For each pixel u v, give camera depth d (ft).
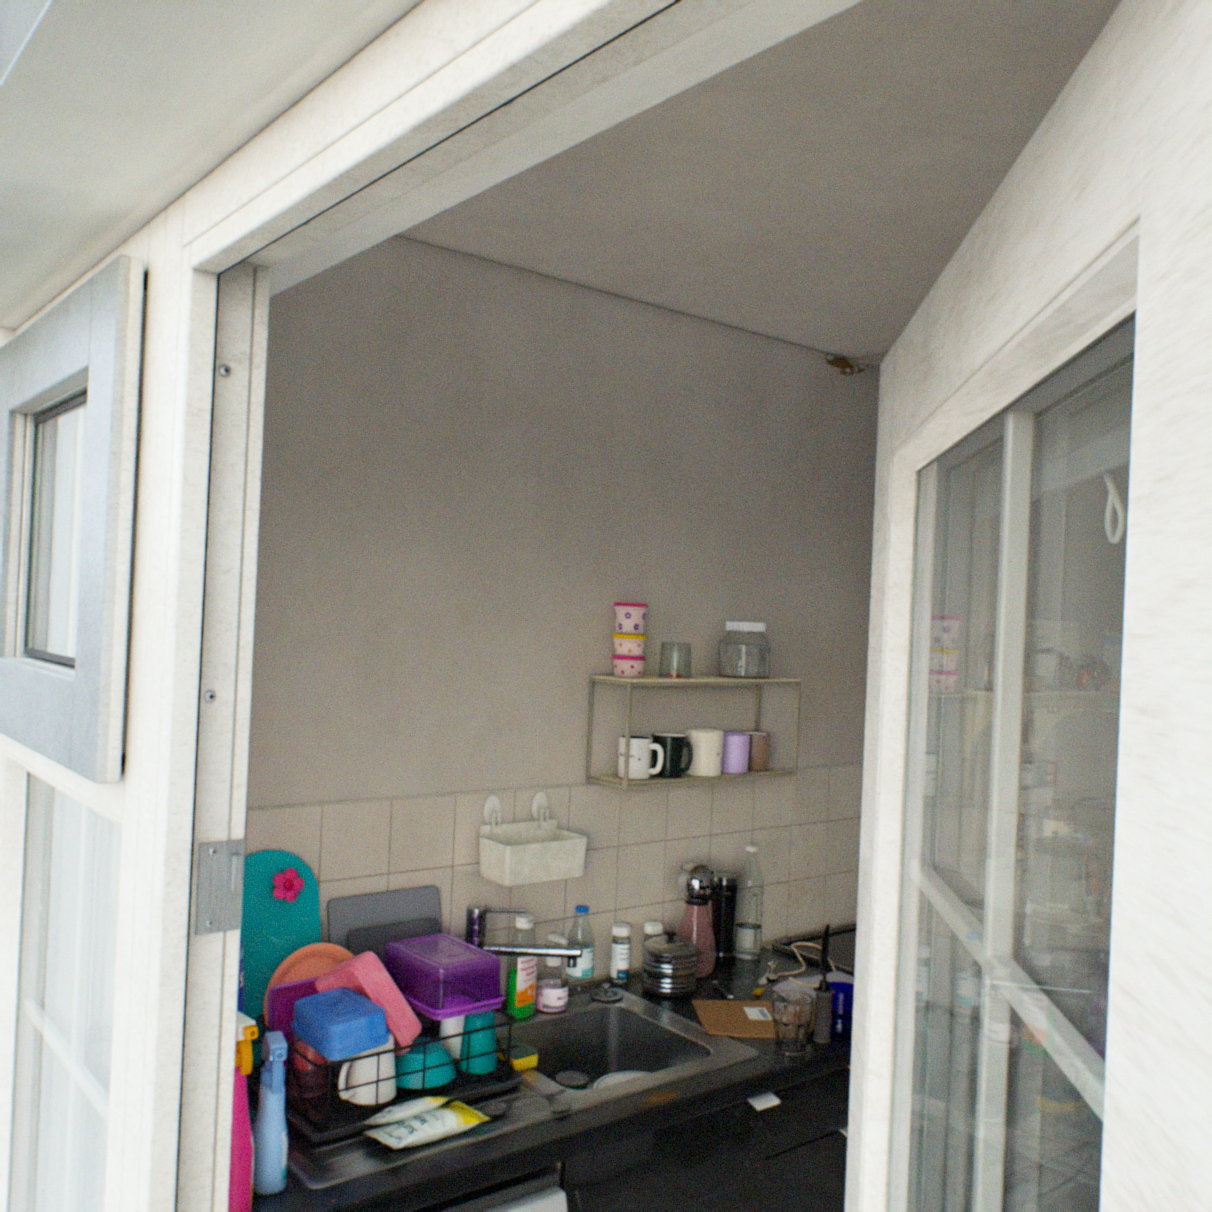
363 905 7.541
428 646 7.887
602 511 8.827
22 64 2.132
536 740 8.481
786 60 5.069
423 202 2.764
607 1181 6.474
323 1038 6.193
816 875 10.467
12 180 2.736
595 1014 8.262
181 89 2.208
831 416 10.494
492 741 8.236
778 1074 7.262
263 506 7.126
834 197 6.662
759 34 1.907
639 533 9.068
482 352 8.110
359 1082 6.299
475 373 8.077
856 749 10.826
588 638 8.768
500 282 8.192
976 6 4.566
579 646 8.715
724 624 9.686
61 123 2.392
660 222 7.208
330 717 7.440
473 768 8.139
